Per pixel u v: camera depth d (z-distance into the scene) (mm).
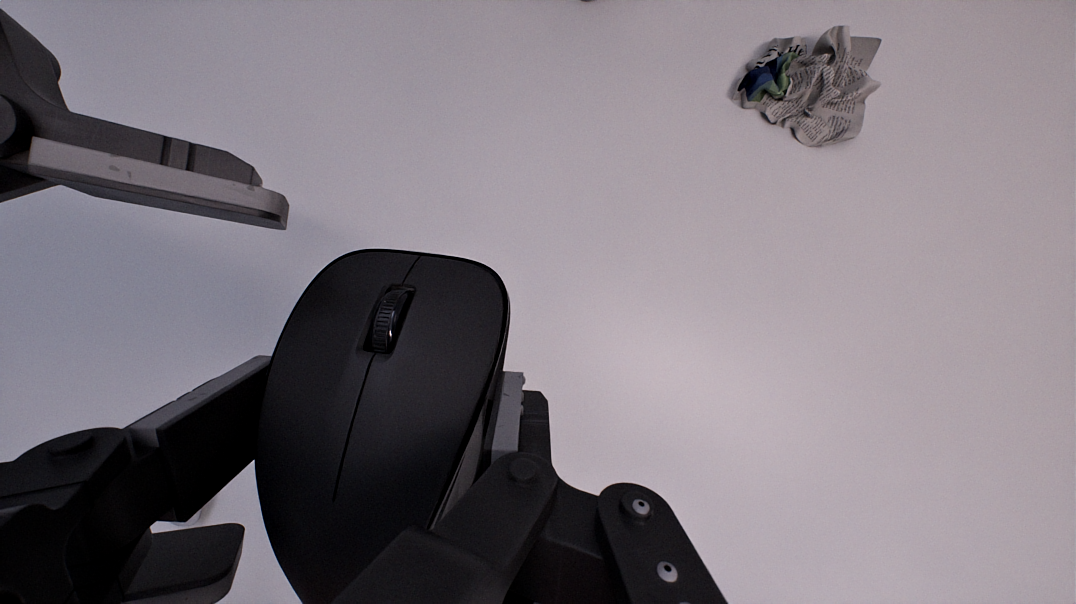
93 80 400
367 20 393
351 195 382
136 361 380
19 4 409
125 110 397
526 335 367
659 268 366
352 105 388
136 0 404
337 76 390
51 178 69
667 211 369
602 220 371
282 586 361
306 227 382
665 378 360
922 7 372
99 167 71
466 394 93
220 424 83
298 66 392
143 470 68
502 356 113
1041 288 352
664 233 368
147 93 397
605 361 363
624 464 356
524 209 374
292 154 387
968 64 367
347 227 380
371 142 385
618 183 373
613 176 373
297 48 394
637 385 360
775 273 362
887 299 356
